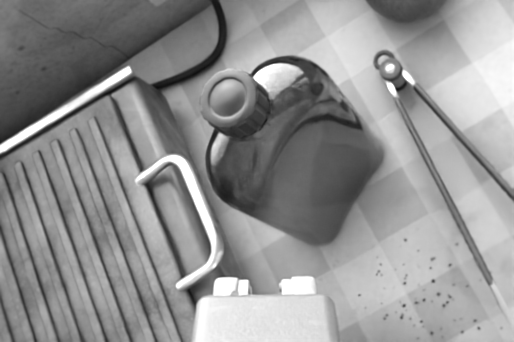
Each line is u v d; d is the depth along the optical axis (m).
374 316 0.564
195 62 0.659
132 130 0.577
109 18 0.641
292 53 0.631
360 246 0.578
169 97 0.659
